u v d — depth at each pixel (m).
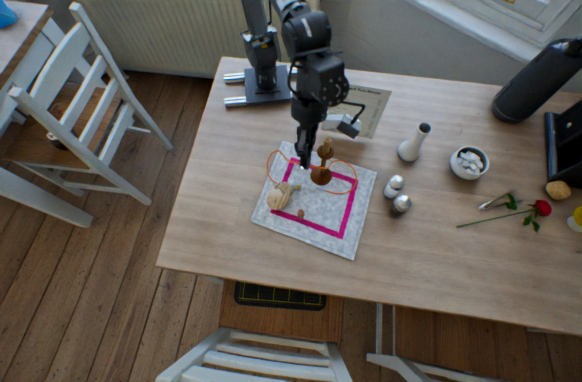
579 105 0.827
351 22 1.465
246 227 0.804
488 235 0.782
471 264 0.753
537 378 1.282
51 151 1.252
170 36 1.577
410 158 0.852
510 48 0.991
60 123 0.977
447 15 1.059
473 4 1.038
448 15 1.059
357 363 1.315
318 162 0.872
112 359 1.339
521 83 0.813
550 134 0.881
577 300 0.716
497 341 0.941
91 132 1.147
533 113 0.877
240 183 0.855
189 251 0.781
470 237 0.781
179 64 1.767
